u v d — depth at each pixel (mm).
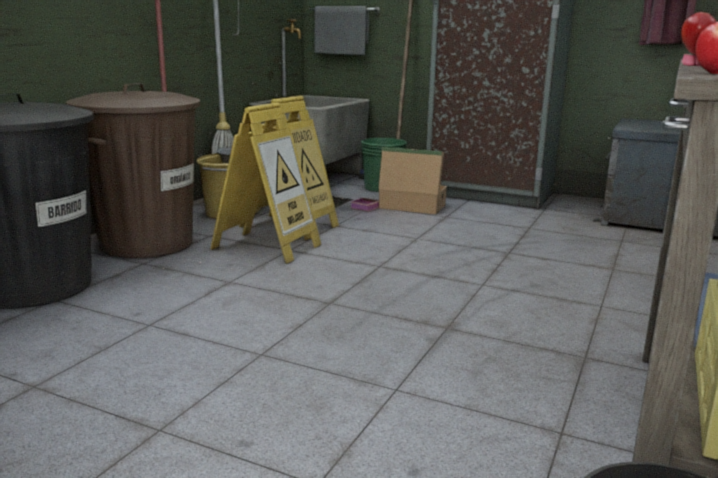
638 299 2199
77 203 2072
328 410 1521
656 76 3296
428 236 2845
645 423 979
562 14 3110
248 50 3604
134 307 2065
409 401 1564
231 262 2482
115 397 1559
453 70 3303
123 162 2357
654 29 3118
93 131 2338
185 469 1307
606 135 3474
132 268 2401
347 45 3894
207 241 2724
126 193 2402
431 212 3199
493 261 2544
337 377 1667
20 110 1943
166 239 2524
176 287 2231
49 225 2000
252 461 1335
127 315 2006
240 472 1301
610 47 3353
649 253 2672
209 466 1318
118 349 1792
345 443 1399
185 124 2457
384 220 3077
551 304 2145
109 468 1306
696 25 1099
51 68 2492
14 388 1590
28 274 2011
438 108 3390
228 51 3446
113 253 2513
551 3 3019
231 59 3479
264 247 2661
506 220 3113
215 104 3413
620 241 2823
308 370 1699
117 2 2732
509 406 1550
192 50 3193
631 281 2361
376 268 2446
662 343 936
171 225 2519
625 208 2989
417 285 2287
